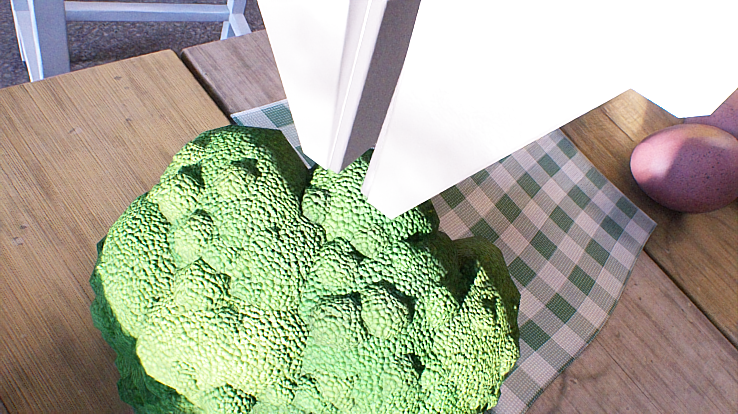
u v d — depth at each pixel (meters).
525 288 0.282
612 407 0.264
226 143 0.137
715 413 0.289
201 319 0.123
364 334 0.122
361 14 0.063
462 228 0.287
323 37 0.065
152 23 1.112
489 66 0.052
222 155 0.134
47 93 0.234
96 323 0.139
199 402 0.131
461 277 0.140
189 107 0.259
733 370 0.312
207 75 0.275
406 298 0.125
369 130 0.085
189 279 0.123
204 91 0.269
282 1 0.065
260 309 0.123
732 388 0.304
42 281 0.194
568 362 0.267
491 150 0.060
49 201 0.210
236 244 0.124
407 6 0.067
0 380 0.173
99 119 0.237
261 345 0.122
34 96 0.230
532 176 0.333
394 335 0.125
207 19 1.018
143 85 0.256
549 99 0.050
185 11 0.983
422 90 0.060
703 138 0.330
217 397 0.124
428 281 0.129
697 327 0.320
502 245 0.292
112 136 0.235
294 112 0.080
